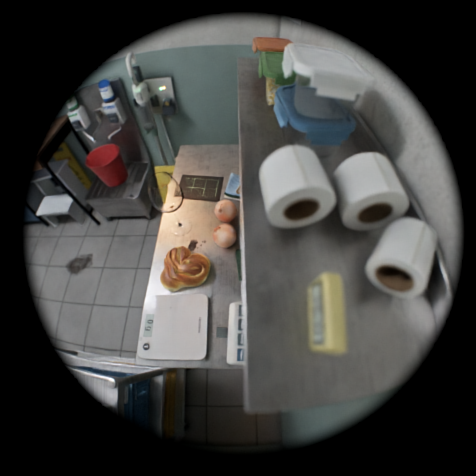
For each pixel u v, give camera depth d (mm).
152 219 1716
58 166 1376
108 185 1441
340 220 255
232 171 830
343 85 196
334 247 234
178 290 567
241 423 994
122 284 1408
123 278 1432
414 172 236
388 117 273
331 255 228
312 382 162
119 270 1463
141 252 1548
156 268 600
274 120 379
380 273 202
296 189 183
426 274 159
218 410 1030
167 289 558
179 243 647
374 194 188
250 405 152
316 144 266
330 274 167
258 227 246
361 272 217
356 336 182
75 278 1412
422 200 226
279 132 356
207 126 1422
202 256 581
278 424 991
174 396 938
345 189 219
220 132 1470
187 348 473
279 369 168
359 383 159
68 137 1370
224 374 1136
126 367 730
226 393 1081
